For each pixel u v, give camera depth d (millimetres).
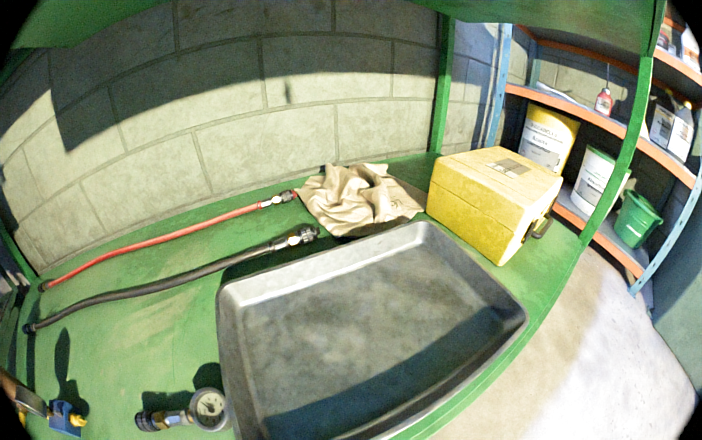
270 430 161
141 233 421
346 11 428
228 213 458
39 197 193
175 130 409
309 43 449
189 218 471
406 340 253
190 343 233
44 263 249
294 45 437
